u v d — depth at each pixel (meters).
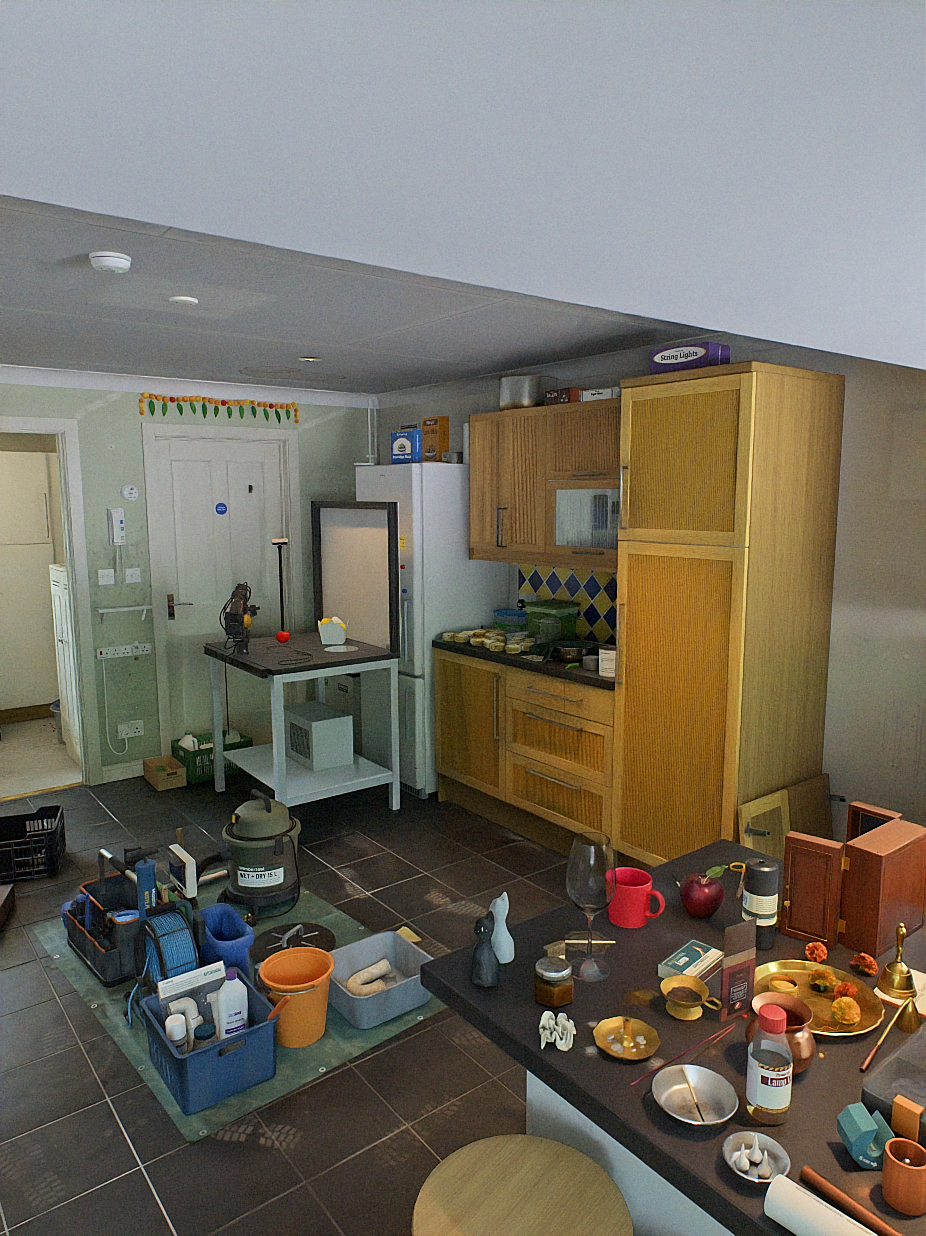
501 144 0.829
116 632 4.932
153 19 0.609
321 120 0.774
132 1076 2.466
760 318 1.661
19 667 6.225
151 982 2.760
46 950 3.149
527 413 4.062
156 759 5.104
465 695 4.347
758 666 3.086
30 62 0.669
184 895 2.730
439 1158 2.159
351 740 4.567
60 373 4.556
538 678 3.881
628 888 1.502
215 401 5.104
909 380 3.049
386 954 3.028
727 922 1.537
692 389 3.068
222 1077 2.351
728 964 1.237
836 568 3.333
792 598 3.175
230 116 0.765
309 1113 2.316
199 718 5.411
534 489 4.086
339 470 5.712
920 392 3.023
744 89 0.718
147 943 2.835
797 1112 1.065
